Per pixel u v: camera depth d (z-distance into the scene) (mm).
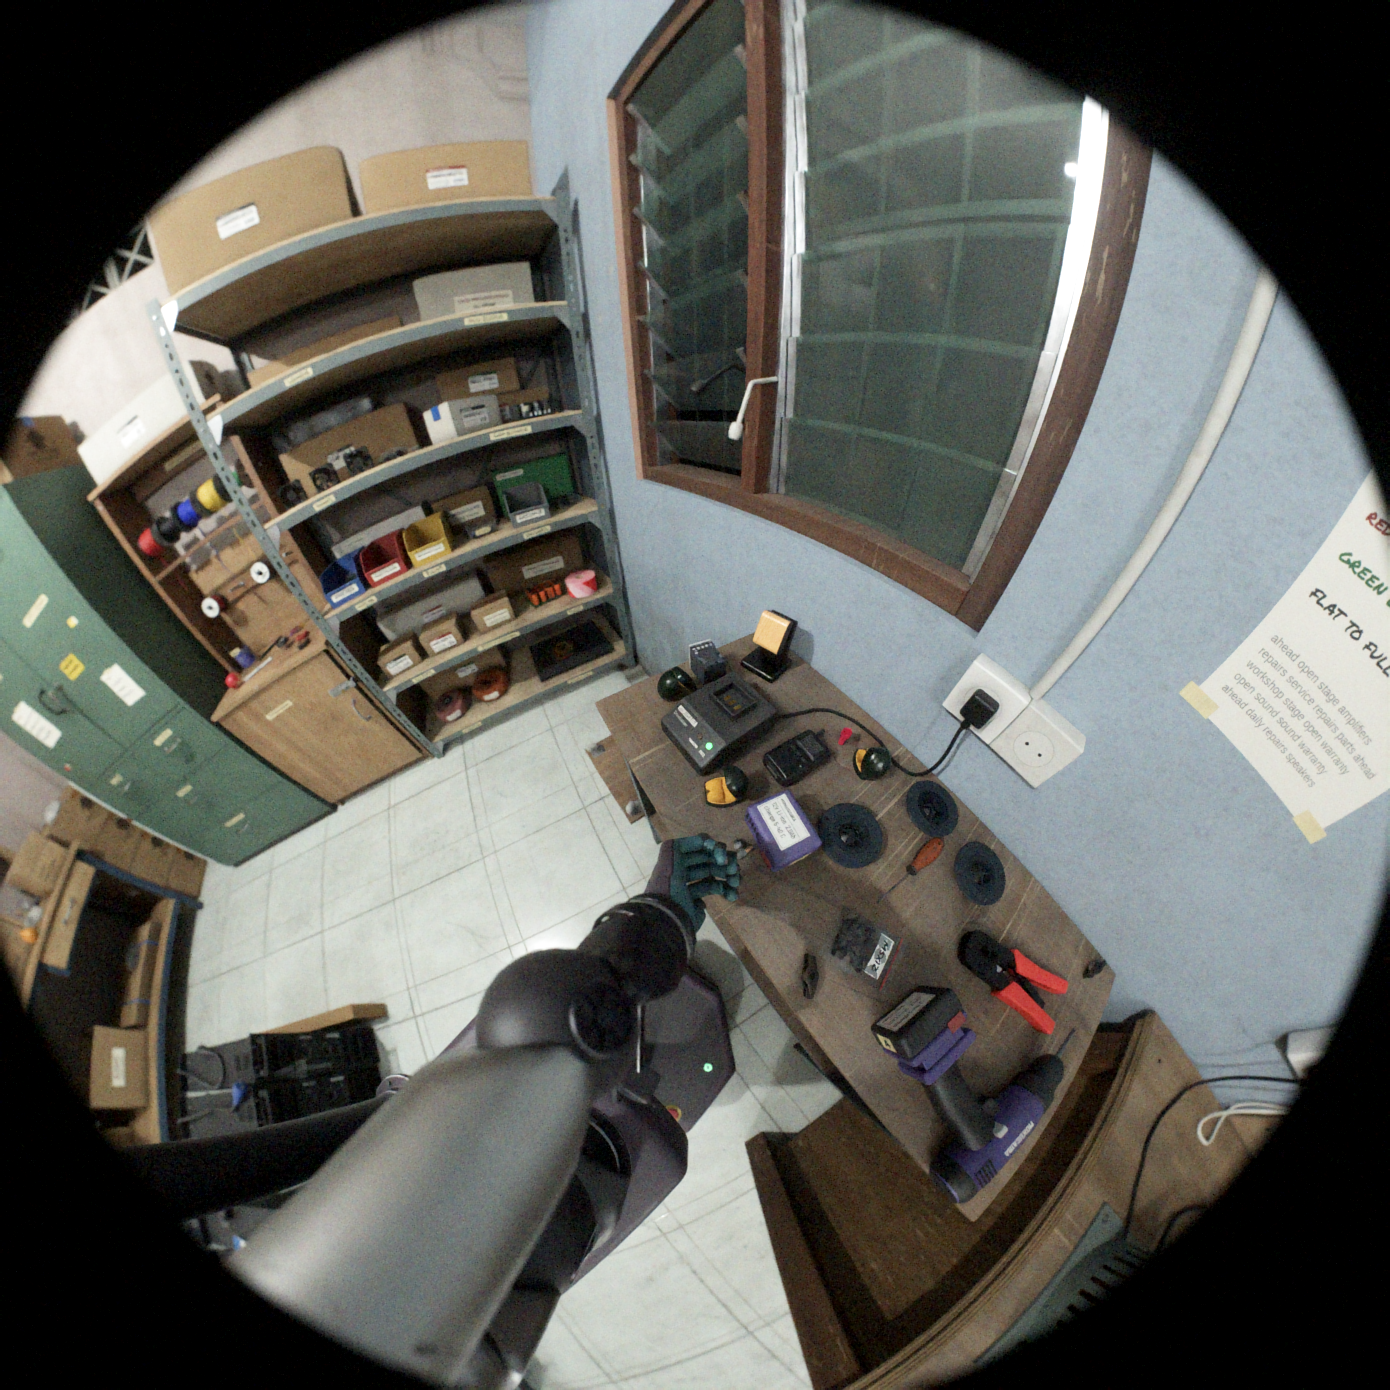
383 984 739
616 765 1408
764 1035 730
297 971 663
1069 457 159
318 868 997
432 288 447
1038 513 216
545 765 1433
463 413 706
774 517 578
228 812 753
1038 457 186
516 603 1430
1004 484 256
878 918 329
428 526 1010
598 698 1704
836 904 348
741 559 695
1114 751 203
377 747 1192
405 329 416
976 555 338
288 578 619
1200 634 99
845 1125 424
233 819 783
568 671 1670
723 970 881
